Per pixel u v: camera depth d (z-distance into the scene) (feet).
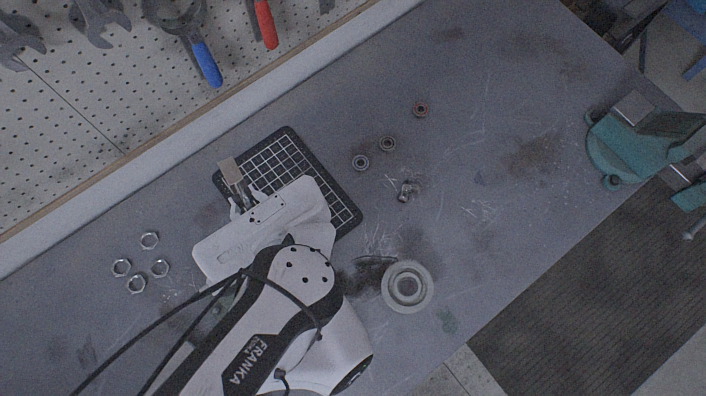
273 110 3.702
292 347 1.525
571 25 4.010
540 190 3.515
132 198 3.447
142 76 2.573
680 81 7.298
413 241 3.373
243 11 2.688
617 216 6.546
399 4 3.916
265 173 3.515
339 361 1.713
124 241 3.341
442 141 3.636
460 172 3.553
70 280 3.247
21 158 2.489
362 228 3.399
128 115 2.735
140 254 3.313
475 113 3.720
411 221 3.422
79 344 3.111
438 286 3.271
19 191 2.644
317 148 3.601
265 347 1.284
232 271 2.067
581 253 6.367
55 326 3.146
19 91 2.161
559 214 3.456
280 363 1.566
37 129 2.392
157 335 3.137
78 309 3.184
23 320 3.156
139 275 3.245
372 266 3.307
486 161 3.586
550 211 3.463
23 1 1.866
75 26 2.091
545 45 3.940
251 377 1.215
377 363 3.100
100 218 3.394
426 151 3.606
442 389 5.798
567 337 6.005
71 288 3.229
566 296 6.179
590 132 3.623
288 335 1.344
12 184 2.570
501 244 3.376
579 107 3.752
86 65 2.285
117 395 3.014
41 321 3.156
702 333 6.066
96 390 3.022
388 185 3.510
